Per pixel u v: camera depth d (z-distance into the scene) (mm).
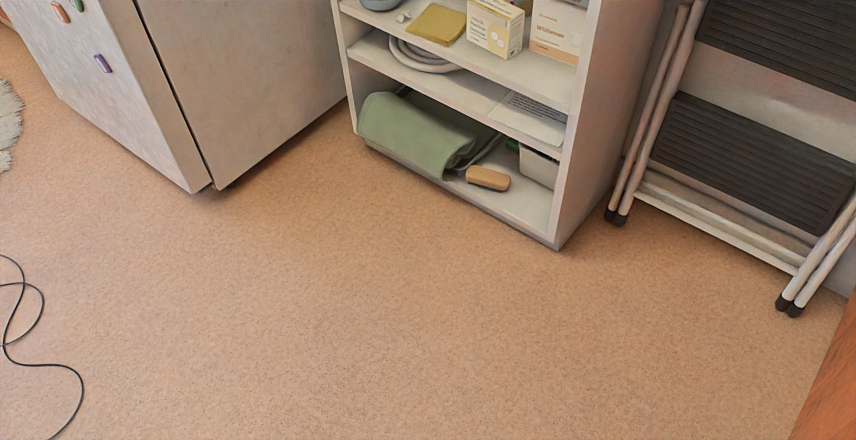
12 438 1096
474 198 1335
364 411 1112
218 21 1182
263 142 1437
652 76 1196
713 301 1235
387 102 1358
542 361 1164
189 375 1165
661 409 1101
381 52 1279
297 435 1089
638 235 1343
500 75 1056
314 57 1437
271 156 1524
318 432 1091
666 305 1233
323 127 1585
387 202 1421
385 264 1312
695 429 1076
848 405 718
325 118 1606
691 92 1164
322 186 1457
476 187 1337
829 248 1185
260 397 1134
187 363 1181
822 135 1053
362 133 1386
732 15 971
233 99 1304
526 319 1220
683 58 1071
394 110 1342
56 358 1193
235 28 1222
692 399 1110
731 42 994
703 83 1136
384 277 1291
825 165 1001
